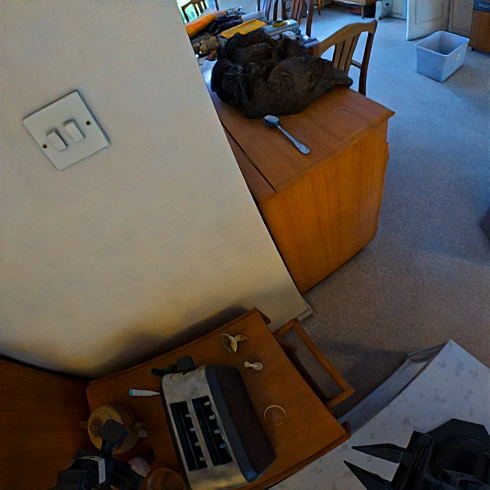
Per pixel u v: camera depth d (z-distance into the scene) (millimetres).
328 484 224
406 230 1352
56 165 264
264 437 291
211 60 1936
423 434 184
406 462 150
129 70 290
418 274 1122
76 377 426
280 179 654
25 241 265
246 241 548
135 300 437
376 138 819
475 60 2693
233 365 471
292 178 656
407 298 1035
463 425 264
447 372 400
